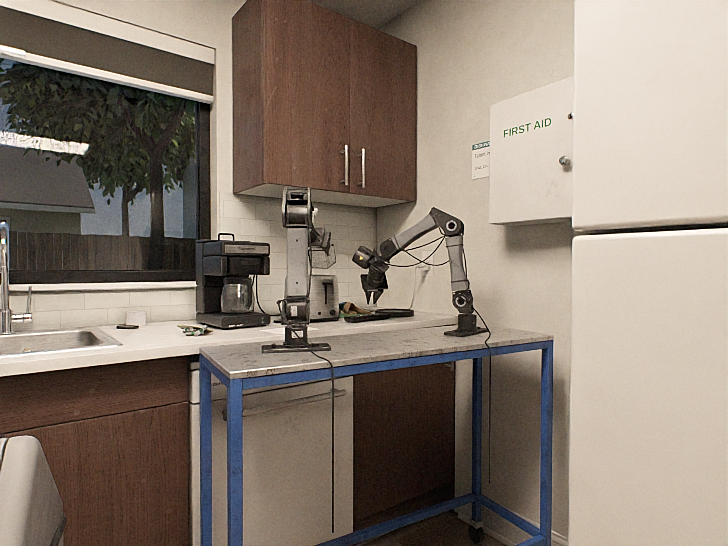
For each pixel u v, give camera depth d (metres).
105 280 1.784
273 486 1.504
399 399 1.862
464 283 1.564
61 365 1.113
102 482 1.208
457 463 2.076
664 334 0.728
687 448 0.705
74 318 1.646
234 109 1.971
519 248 1.807
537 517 1.758
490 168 1.731
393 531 1.931
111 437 1.219
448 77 2.092
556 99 1.518
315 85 1.879
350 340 1.429
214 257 1.621
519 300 1.810
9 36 1.542
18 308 1.546
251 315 1.656
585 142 0.826
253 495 1.461
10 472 0.715
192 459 1.343
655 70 0.734
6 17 1.536
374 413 1.782
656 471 0.740
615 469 0.791
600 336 0.808
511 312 1.840
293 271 1.271
